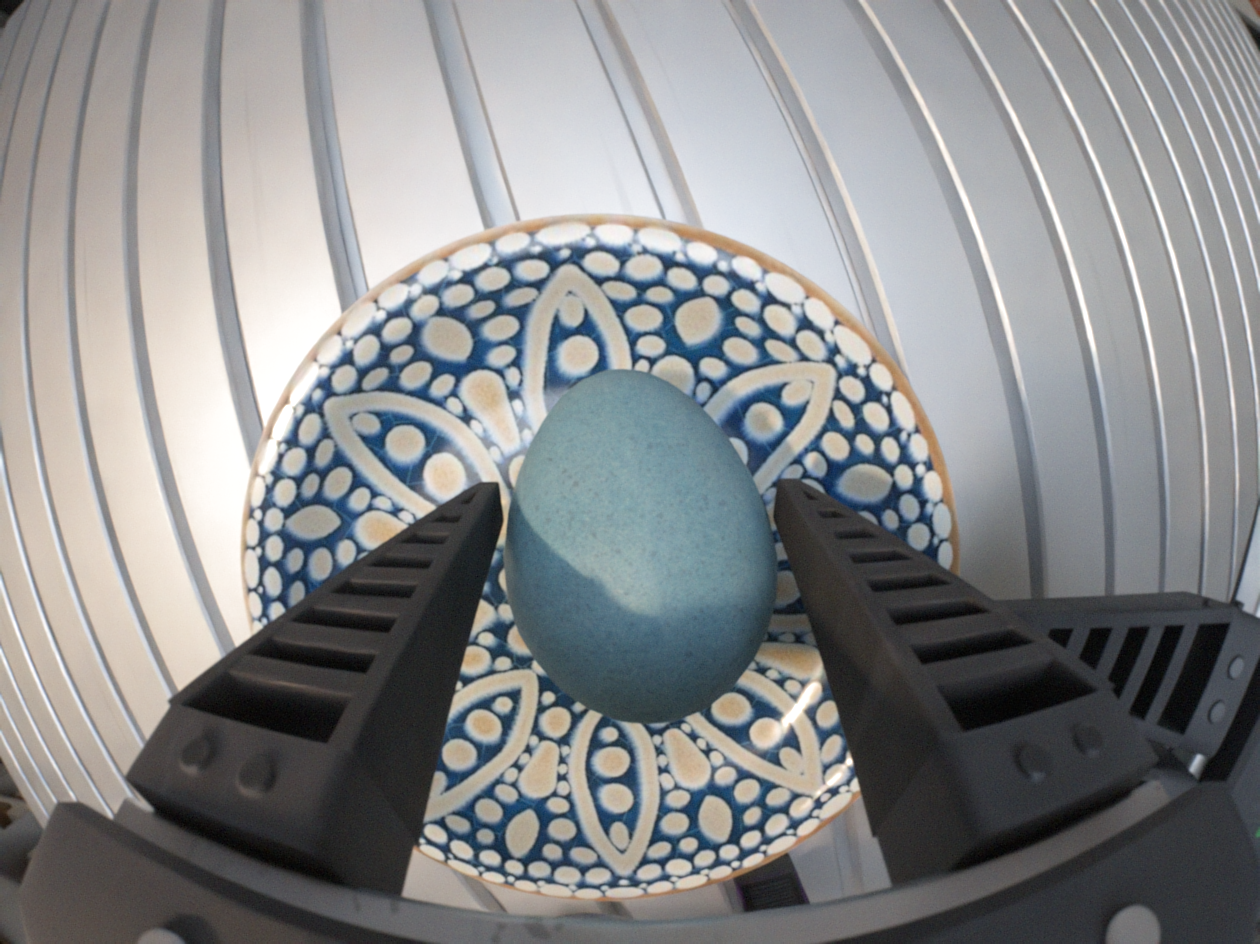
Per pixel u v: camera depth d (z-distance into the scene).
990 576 0.157
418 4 0.127
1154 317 0.151
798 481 0.106
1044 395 0.151
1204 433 0.159
